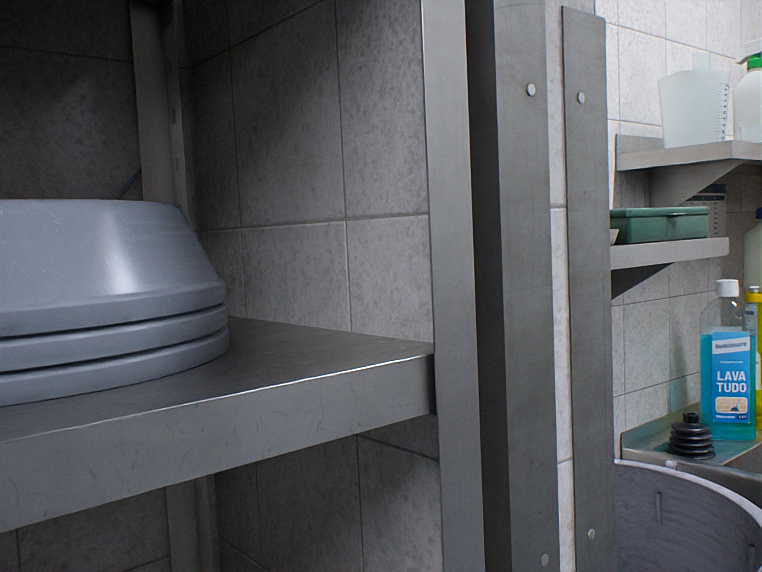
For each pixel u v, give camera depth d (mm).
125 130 715
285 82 609
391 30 496
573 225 479
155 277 371
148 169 721
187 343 388
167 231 398
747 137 1463
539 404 460
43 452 267
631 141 1328
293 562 672
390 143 507
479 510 421
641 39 1347
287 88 608
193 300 390
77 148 685
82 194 690
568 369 483
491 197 434
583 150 483
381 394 376
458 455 408
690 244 1025
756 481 1147
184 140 711
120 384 345
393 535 545
